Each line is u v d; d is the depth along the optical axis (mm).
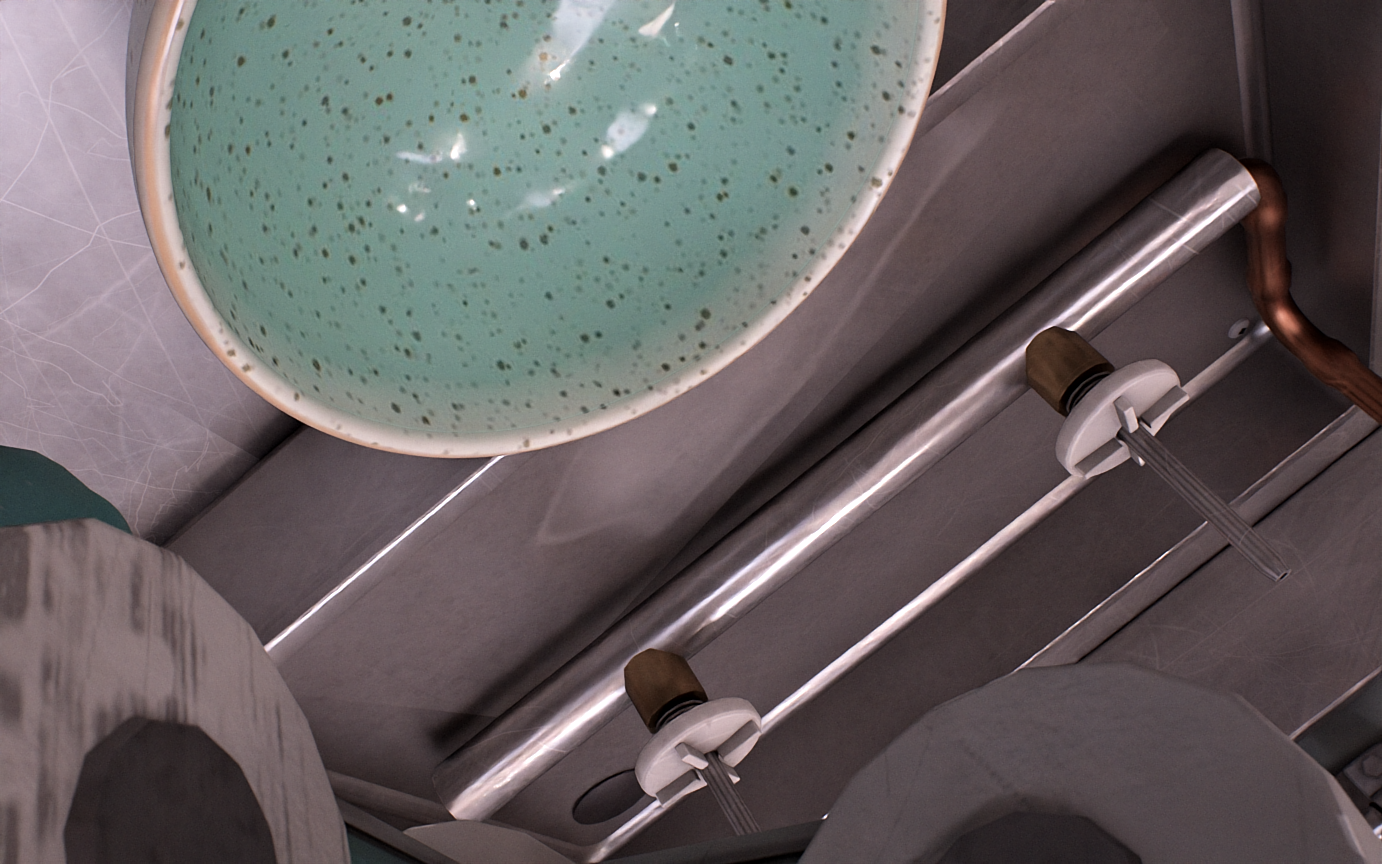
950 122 320
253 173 202
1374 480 650
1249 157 401
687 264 240
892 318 367
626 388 231
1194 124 374
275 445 294
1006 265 377
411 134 230
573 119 242
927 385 376
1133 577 476
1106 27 324
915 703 494
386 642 356
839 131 223
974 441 442
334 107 218
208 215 185
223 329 173
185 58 176
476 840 55
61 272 237
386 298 223
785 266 231
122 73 217
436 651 371
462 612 364
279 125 209
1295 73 351
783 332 347
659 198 243
